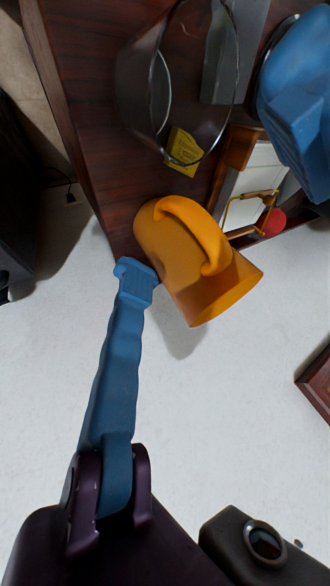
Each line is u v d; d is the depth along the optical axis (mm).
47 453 191
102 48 94
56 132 571
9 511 156
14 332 284
